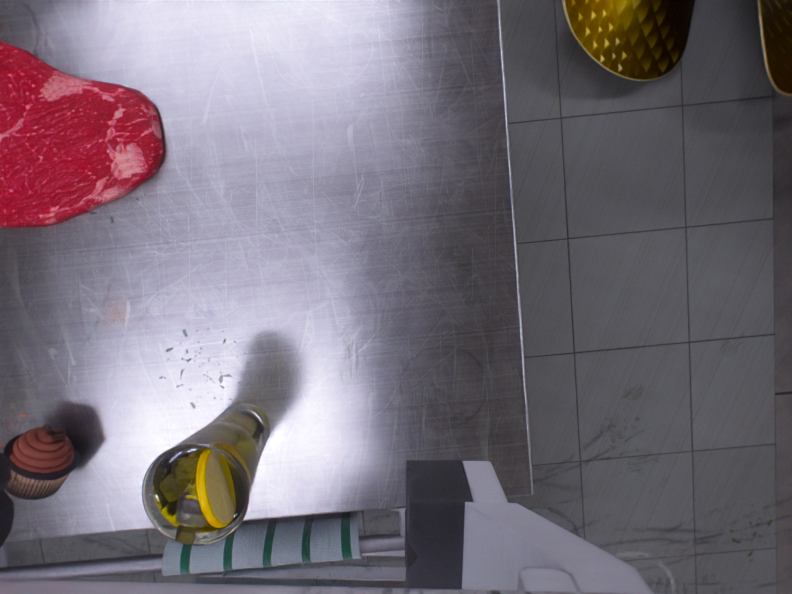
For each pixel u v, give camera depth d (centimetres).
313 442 57.5
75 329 56.1
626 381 146.6
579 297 143.8
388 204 54.2
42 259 55.2
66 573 61.0
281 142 53.5
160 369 56.6
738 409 147.3
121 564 61.0
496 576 7.4
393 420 57.1
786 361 145.5
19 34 52.4
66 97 51.5
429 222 54.4
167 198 54.3
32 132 51.9
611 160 139.2
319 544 60.2
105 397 57.0
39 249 55.1
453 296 55.3
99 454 57.8
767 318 144.1
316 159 53.7
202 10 52.0
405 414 57.0
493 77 52.6
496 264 54.9
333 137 53.4
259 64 52.6
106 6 52.0
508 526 7.2
